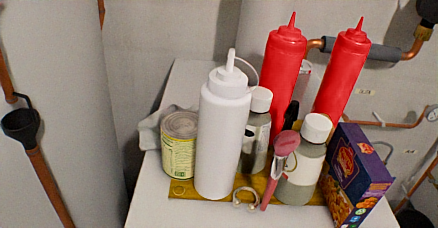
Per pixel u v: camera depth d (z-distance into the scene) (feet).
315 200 1.529
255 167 1.604
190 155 1.443
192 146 1.409
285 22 1.983
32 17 1.203
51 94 1.471
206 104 1.123
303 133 1.296
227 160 1.284
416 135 3.626
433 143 3.731
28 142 1.280
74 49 1.546
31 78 1.324
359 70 1.737
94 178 2.100
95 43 1.807
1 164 1.387
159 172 1.598
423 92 3.184
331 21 2.680
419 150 3.814
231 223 1.373
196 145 1.340
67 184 1.833
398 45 2.815
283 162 1.211
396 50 2.541
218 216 1.400
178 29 2.746
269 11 1.893
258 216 1.423
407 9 2.569
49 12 1.285
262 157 1.592
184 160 1.453
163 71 3.037
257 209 1.459
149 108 3.344
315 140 1.264
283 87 1.604
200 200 1.470
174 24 2.714
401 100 3.261
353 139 1.350
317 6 2.592
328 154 1.549
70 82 1.581
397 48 2.559
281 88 1.607
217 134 1.179
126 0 2.560
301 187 1.395
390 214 1.489
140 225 1.305
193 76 2.571
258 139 1.498
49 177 1.491
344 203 1.329
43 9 1.245
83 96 1.743
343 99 1.857
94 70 1.831
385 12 2.601
